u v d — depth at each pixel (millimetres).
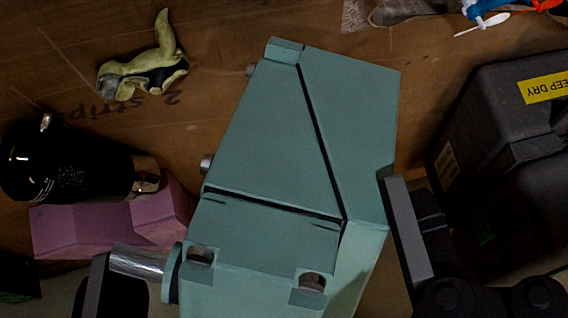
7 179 249
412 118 457
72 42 218
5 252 405
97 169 279
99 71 236
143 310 144
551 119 378
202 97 307
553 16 336
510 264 407
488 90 378
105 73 232
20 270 420
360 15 288
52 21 201
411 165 586
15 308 505
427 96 424
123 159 304
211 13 241
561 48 425
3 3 177
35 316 508
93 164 276
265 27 267
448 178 492
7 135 245
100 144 292
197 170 402
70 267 513
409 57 353
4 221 353
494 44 378
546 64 395
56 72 232
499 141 376
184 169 391
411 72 375
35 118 257
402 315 601
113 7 210
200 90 299
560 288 110
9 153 252
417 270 120
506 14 267
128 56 245
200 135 351
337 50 314
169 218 365
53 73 231
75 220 354
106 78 233
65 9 198
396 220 132
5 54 203
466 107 415
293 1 256
